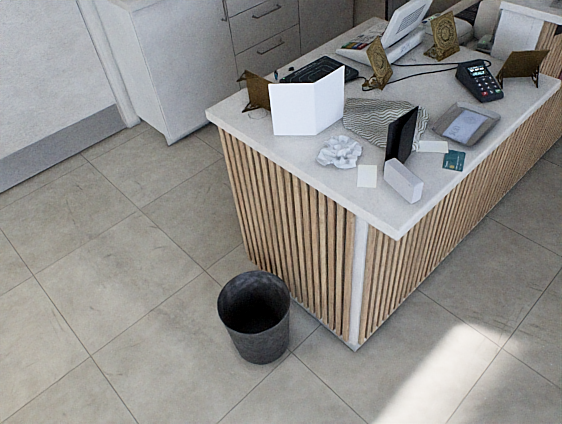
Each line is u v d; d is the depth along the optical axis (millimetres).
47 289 2159
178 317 2008
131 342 1939
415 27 1680
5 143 2526
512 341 1831
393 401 1700
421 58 1653
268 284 1820
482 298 1975
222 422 1689
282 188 1442
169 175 2668
